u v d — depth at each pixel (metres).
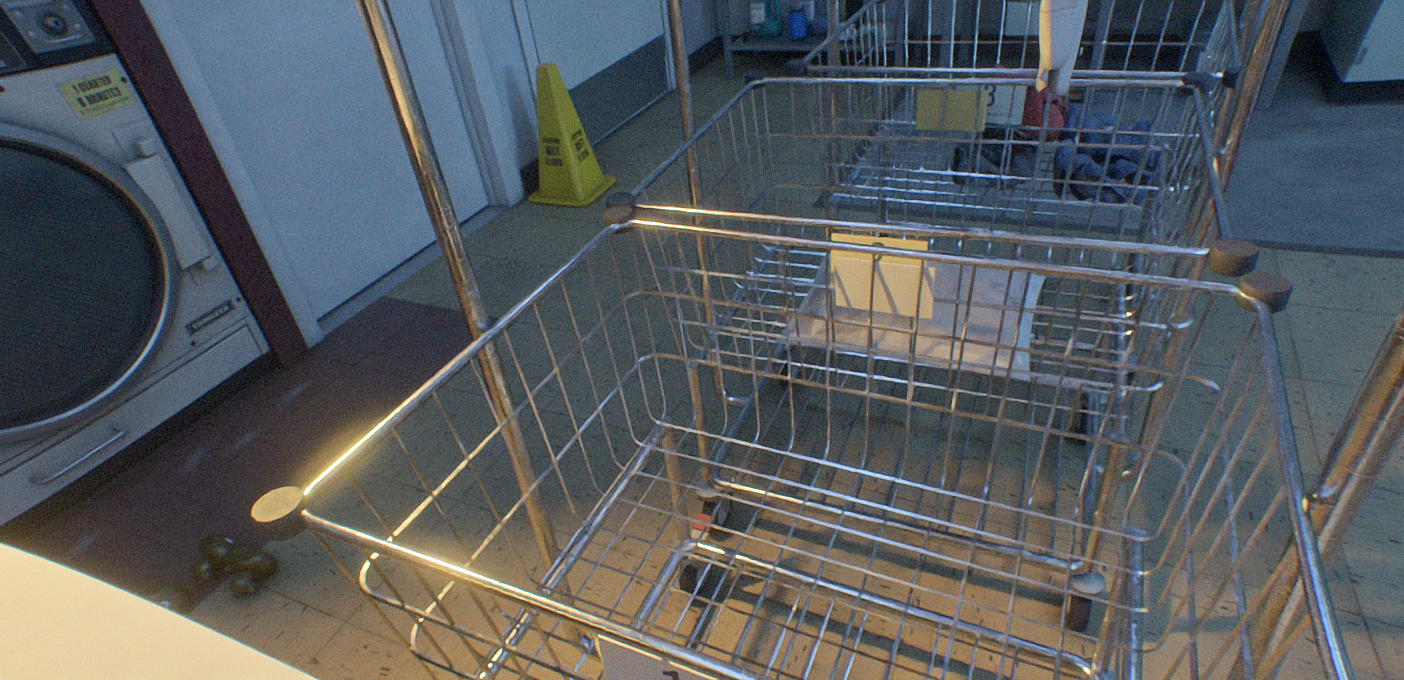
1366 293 1.905
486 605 1.421
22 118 1.556
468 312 0.830
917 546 1.425
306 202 2.231
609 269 2.411
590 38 3.165
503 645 0.637
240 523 1.666
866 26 3.655
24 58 1.556
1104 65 3.430
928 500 1.511
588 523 0.997
